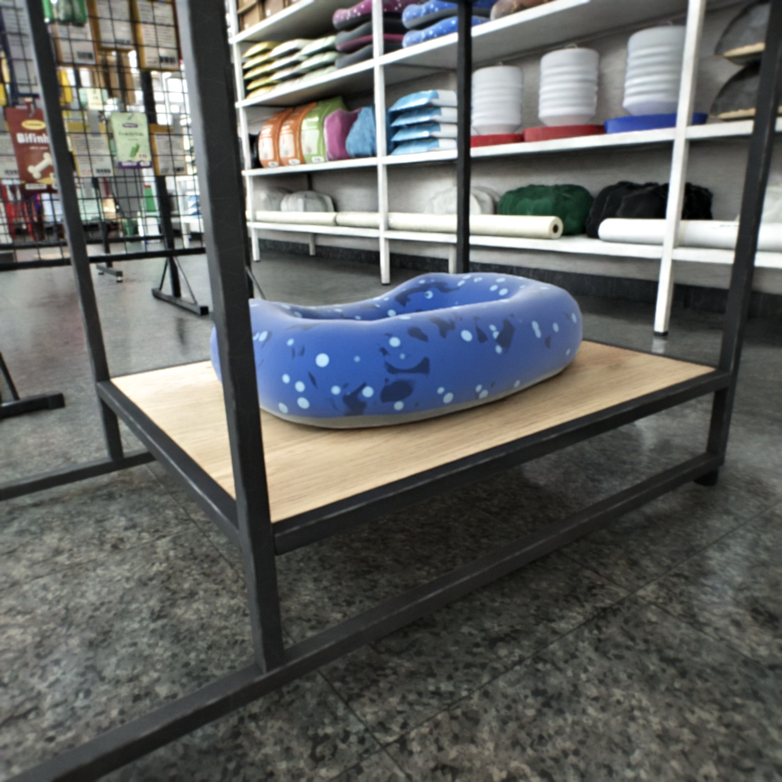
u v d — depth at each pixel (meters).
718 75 1.823
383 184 2.572
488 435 0.642
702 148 1.903
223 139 0.378
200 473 0.577
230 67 1.639
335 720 0.503
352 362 0.620
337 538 0.764
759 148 0.742
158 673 0.558
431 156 2.287
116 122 1.424
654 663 0.551
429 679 0.541
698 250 1.566
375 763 0.464
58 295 2.735
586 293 2.344
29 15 0.732
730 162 1.846
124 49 1.577
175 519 0.821
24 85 1.456
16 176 1.518
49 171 1.360
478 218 2.206
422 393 0.639
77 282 0.830
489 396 0.697
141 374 0.902
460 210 1.180
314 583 0.678
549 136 1.897
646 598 0.637
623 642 0.577
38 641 0.604
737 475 0.891
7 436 1.128
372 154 2.704
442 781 0.448
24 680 0.555
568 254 2.389
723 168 1.865
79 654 0.585
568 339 0.778
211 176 0.379
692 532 0.752
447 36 2.099
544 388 0.783
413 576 0.685
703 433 1.040
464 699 0.519
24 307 2.462
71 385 1.421
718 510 0.799
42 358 1.669
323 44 2.744
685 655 0.559
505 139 2.110
